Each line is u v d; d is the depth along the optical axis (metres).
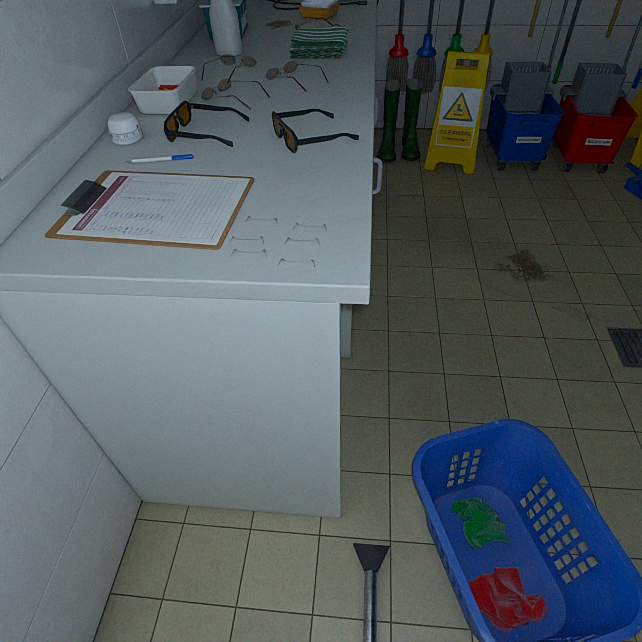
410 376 1.684
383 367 1.717
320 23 1.635
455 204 2.434
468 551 1.266
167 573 1.259
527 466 1.267
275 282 0.692
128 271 0.722
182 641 1.148
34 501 0.920
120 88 1.136
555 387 1.627
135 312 0.769
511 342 1.776
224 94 1.207
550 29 2.572
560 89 2.795
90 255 0.754
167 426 1.042
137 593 1.227
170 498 1.357
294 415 0.957
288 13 1.746
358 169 0.912
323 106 1.129
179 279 0.705
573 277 2.015
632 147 2.799
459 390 1.634
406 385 1.658
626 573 0.985
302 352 0.805
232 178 0.898
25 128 0.852
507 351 1.746
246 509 1.363
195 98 1.196
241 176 0.904
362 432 1.535
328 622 1.166
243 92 1.211
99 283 0.724
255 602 1.203
